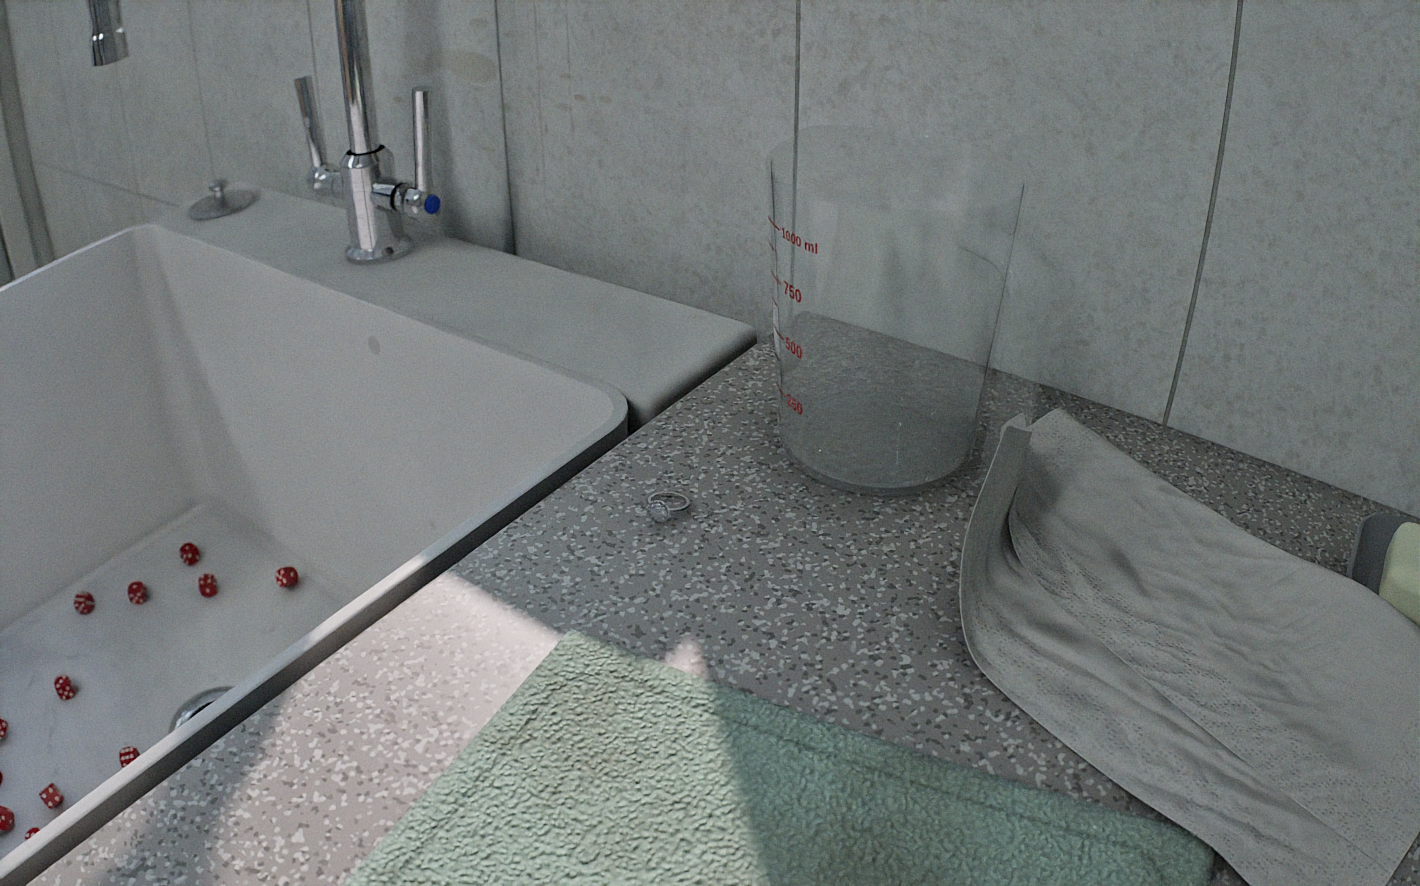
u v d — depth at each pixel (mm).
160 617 838
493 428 633
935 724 354
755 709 358
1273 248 442
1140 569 417
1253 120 419
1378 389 433
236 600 863
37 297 768
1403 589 353
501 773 333
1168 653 373
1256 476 477
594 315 636
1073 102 475
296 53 840
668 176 659
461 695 369
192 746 347
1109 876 285
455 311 647
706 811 319
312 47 822
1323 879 271
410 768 338
